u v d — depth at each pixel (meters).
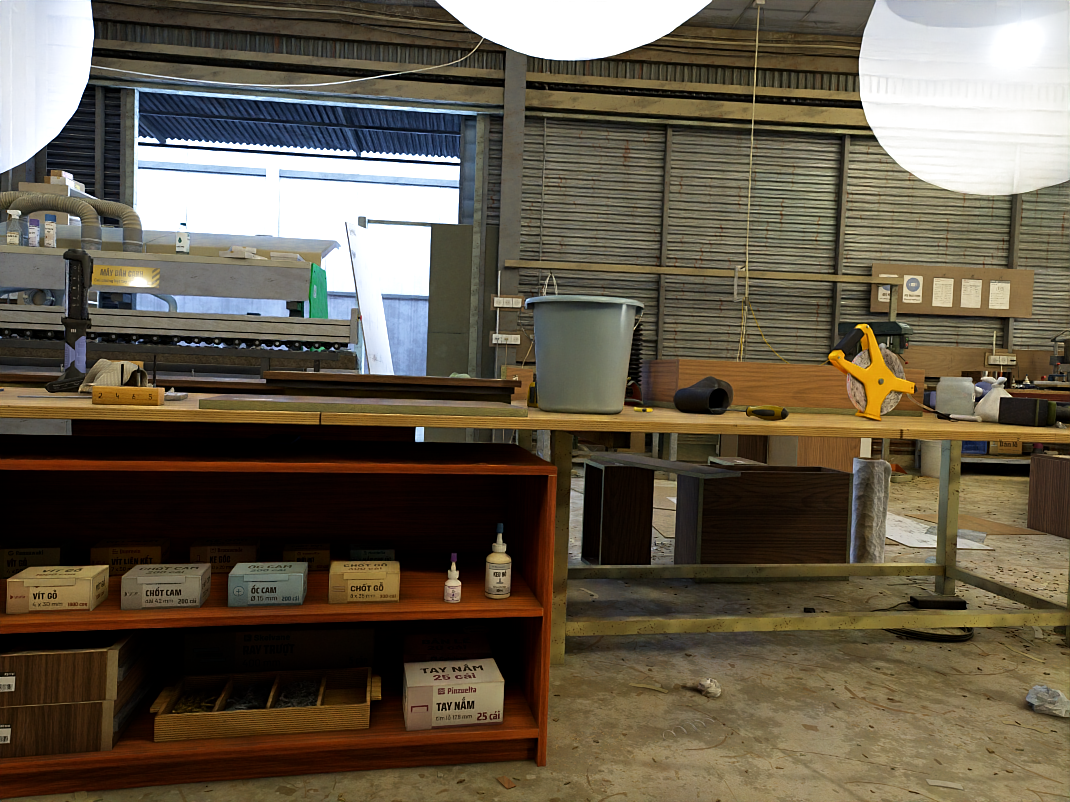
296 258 5.455
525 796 1.465
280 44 7.355
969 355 8.000
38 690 1.410
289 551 1.768
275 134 9.389
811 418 2.012
